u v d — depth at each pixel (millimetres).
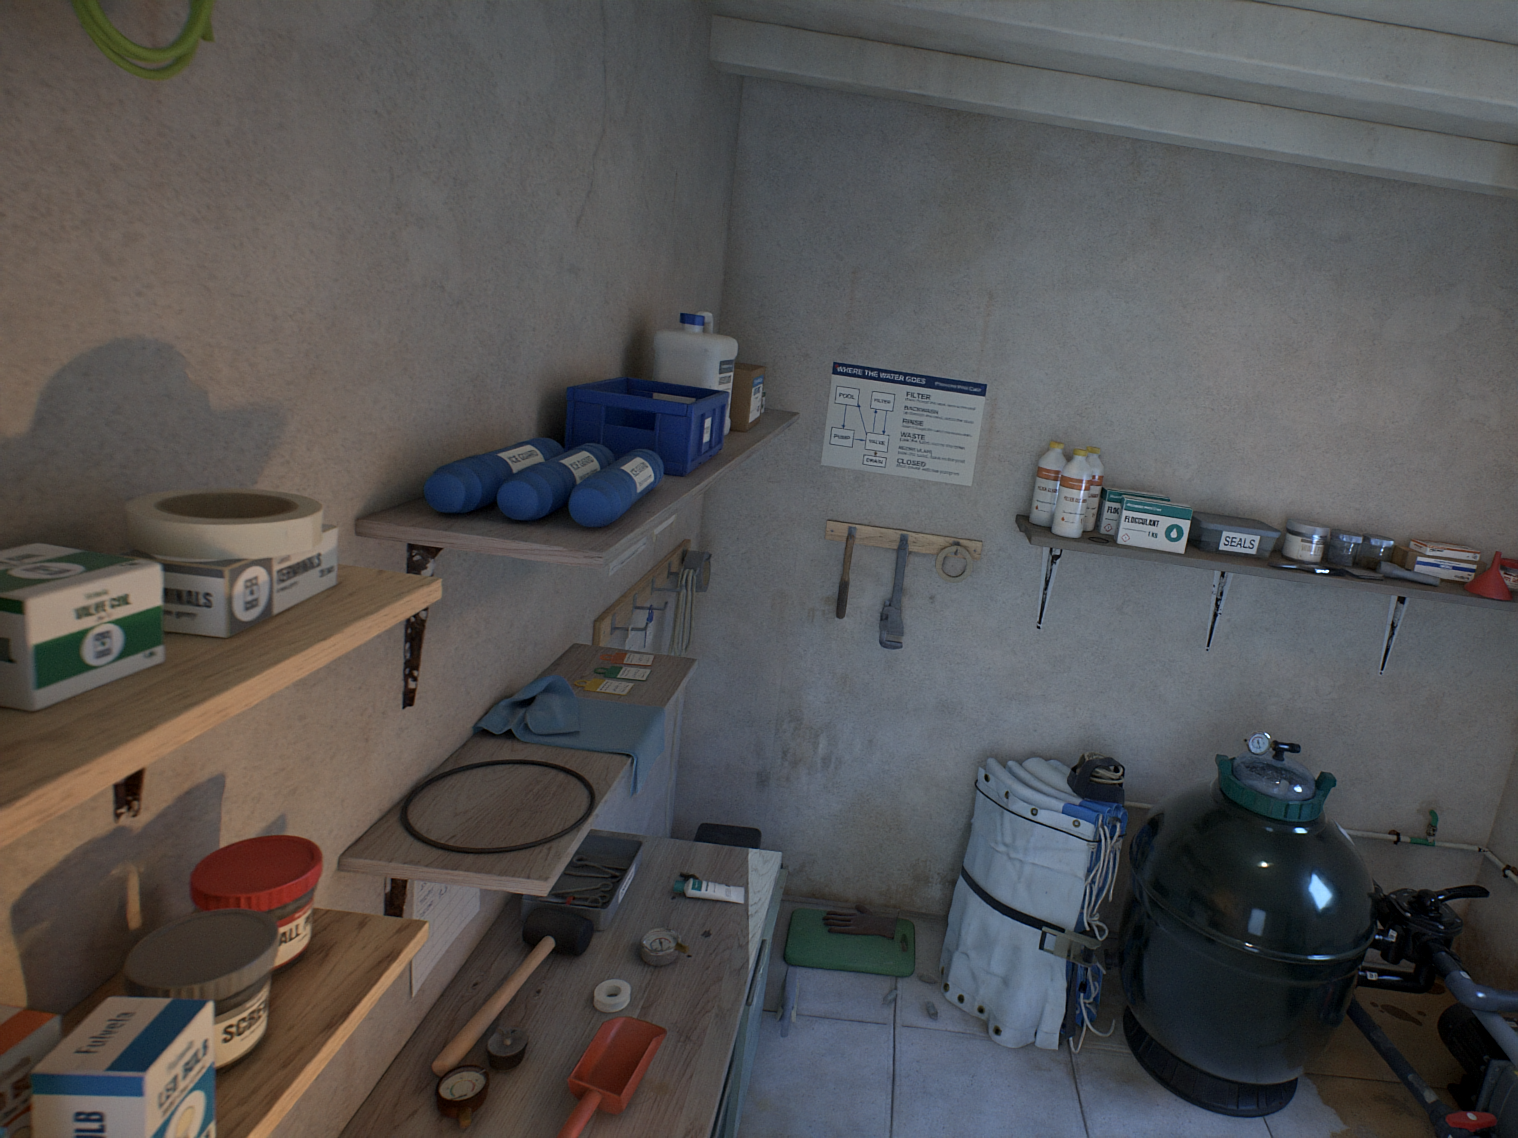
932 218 2639
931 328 2702
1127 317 2701
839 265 2663
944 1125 2277
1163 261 2670
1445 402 2762
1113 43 1638
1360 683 2945
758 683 2924
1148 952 2451
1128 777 3004
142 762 496
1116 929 3120
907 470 2786
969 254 2660
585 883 1704
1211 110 2207
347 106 899
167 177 702
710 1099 1288
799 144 2595
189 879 831
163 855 795
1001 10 1608
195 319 748
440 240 1102
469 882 1075
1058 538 2543
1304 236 2659
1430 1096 2433
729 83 2406
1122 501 2606
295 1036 724
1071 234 2652
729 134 2484
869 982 2732
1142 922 2479
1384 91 1676
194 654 593
